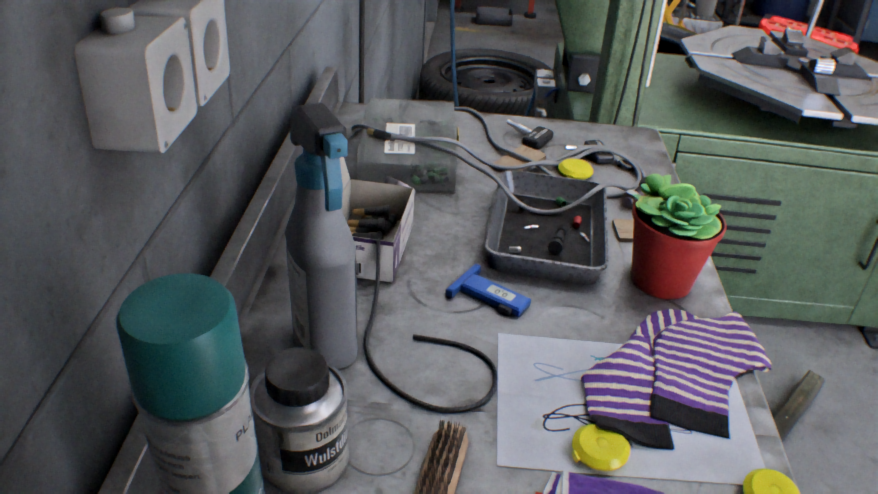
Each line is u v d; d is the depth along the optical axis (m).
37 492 0.440
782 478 0.579
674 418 0.643
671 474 0.597
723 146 1.808
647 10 1.487
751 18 4.470
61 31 0.424
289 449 0.535
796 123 1.884
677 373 0.684
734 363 0.703
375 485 0.577
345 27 1.399
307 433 0.527
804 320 2.102
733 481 0.592
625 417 0.644
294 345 0.706
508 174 0.955
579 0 1.848
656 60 2.213
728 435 0.630
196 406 0.366
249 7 0.793
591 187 0.944
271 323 0.731
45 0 0.402
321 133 0.535
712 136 1.795
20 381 0.415
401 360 0.697
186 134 0.650
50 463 0.455
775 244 1.955
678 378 0.676
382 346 0.712
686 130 1.796
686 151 1.826
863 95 1.813
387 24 2.056
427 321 0.746
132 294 0.371
